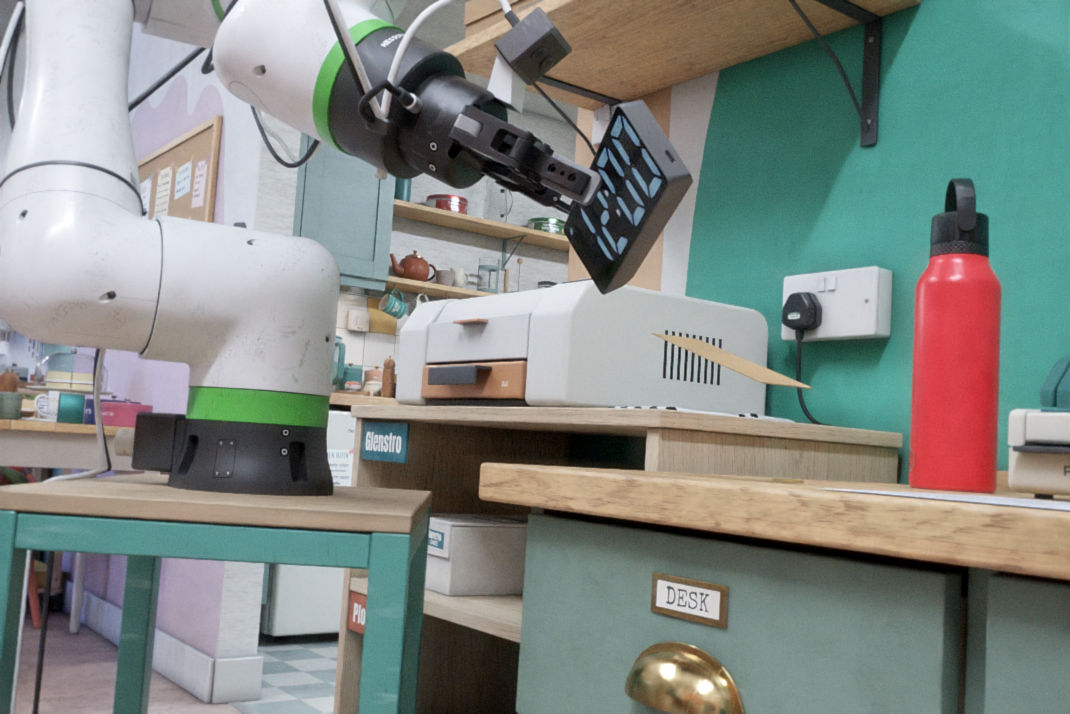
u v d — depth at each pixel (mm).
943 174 1285
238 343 981
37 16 1055
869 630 580
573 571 784
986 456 924
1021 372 1181
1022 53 1219
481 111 703
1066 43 1179
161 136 3845
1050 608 503
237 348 981
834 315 1348
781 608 629
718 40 1491
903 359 1303
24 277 901
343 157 4279
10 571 819
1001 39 1242
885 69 1368
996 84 1241
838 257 1396
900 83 1347
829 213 1415
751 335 1413
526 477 805
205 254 964
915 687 555
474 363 1368
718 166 1589
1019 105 1216
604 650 748
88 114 992
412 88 764
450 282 4698
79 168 951
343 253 4266
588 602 767
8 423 2995
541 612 809
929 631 552
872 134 1367
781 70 1509
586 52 1567
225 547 830
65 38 1035
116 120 1017
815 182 1440
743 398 1400
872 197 1363
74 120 980
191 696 2994
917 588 560
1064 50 1180
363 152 787
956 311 933
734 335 1393
